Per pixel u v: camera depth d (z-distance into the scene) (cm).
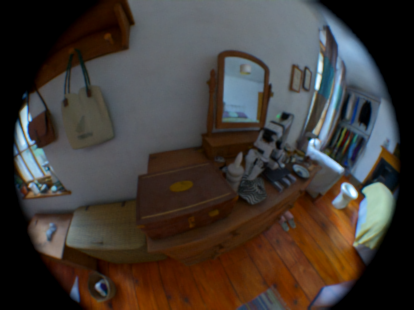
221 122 53.6
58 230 27.6
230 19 29.4
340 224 77.9
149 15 18.9
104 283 32.0
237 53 37.4
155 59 34.5
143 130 51.2
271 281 53.2
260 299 40.4
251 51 44.1
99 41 16.3
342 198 95.8
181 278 60.9
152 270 62.4
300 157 54.2
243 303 40.2
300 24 30.1
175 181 27.5
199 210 21.3
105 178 54.6
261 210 31.7
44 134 16.5
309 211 112.2
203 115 59.2
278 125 29.2
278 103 72.7
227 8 24.3
